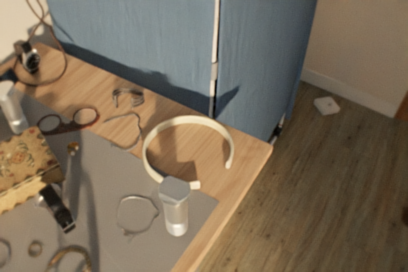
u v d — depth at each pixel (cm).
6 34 73.6
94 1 69.4
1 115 62.5
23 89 67.7
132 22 67.4
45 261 44.0
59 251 45.0
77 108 63.9
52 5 76.8
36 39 81.7
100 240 46.4
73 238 46.4
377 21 145.4
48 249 45.2
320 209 134.6
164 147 57.7
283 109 141.1
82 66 72.6
